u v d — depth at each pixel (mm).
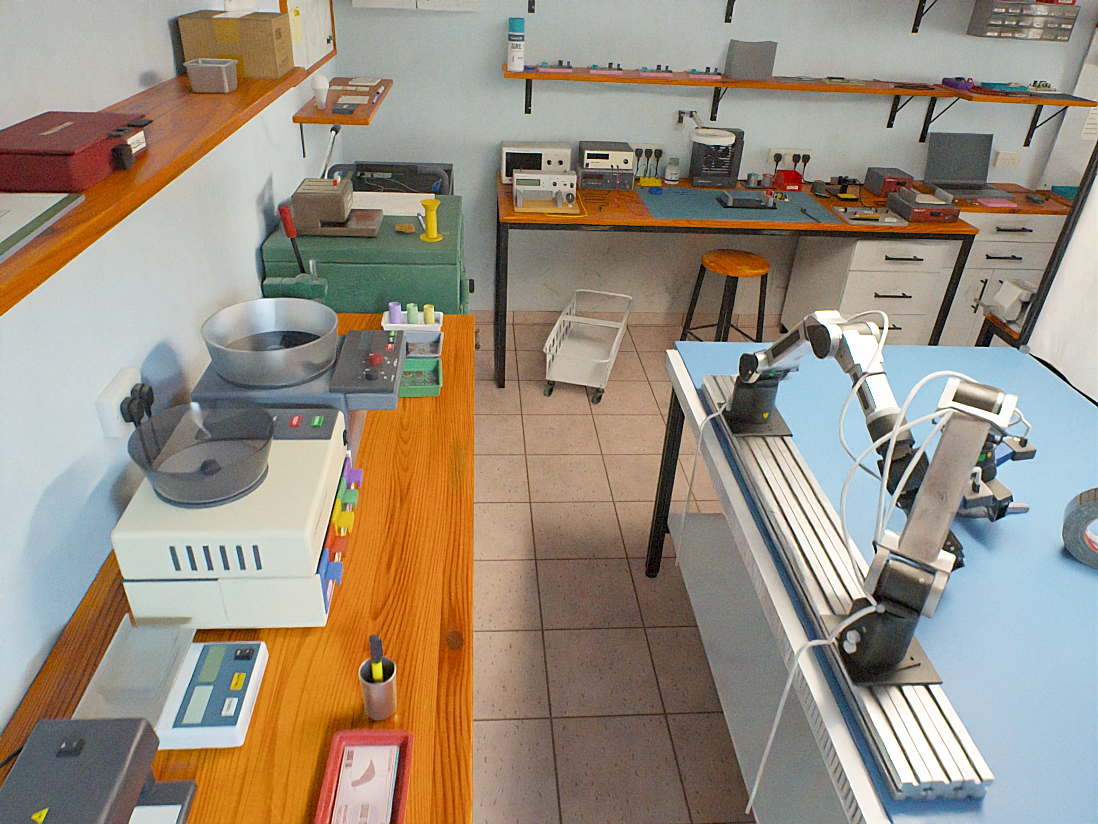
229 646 1065
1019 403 1854
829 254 3507
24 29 1032
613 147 3379
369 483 1468
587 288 3962
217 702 987
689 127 3579
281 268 2144
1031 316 2062
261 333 1531
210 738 957
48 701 1023
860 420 1748
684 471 2954
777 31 3392
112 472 1290
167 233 1519
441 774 963
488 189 3658
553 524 2644
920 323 3485
